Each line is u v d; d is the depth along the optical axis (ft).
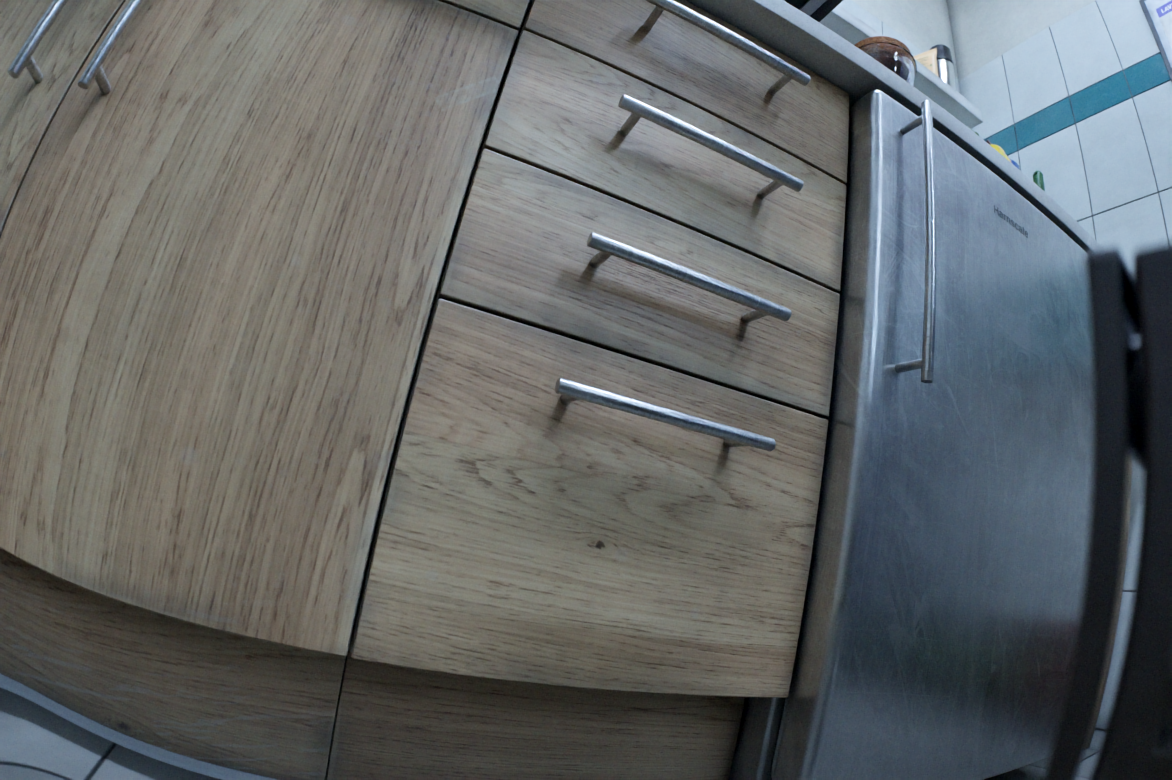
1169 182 3.125
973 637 1.832
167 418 1.156
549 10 1.671
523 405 1.475
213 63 1.274
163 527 1.122
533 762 1.554
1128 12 3.368
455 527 1.370
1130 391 0.297
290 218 1.316
